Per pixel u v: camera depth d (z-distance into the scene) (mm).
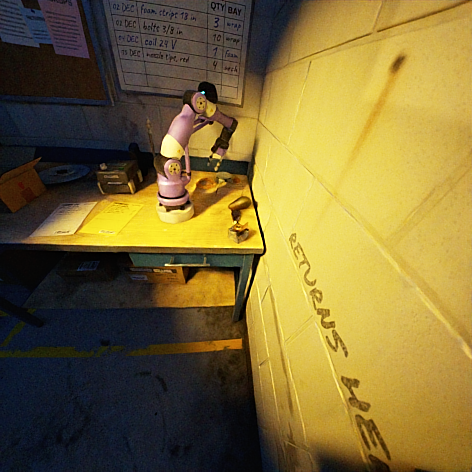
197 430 783
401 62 159
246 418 847
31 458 605
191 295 1110
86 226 565
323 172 302
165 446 721
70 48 606
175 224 649
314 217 329
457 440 108
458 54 114
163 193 588
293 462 360
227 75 765
